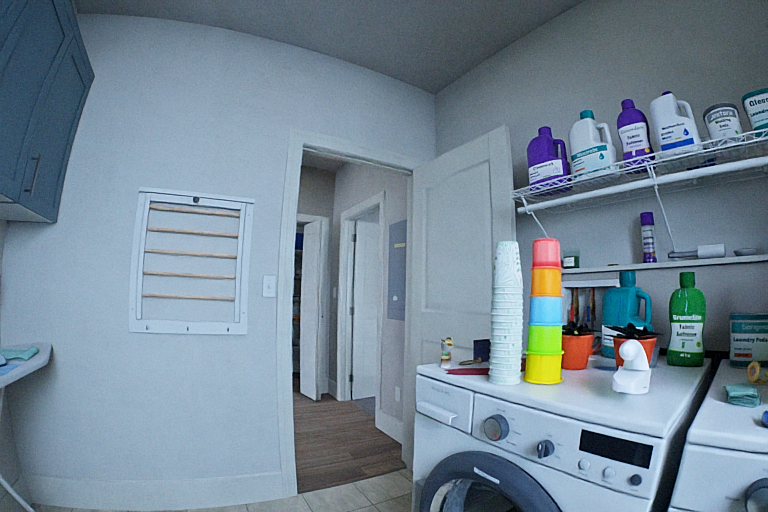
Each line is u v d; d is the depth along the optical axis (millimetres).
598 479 457
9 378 524
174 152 1410
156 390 1317
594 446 477
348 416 3060
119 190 1260
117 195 1255
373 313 3790
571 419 532
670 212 1011
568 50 1366
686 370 674
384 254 2876
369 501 1634
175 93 1397
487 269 1586
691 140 712
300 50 1786
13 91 517
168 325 1362
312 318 3570
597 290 1275
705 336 810
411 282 2126
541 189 1164
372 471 1996
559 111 1449
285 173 1718
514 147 1709
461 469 696
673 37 886
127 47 1219
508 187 1482
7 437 777
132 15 1201
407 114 2202
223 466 1451
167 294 1355
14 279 935
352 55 1899
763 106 495
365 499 1652
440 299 1875
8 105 515
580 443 502
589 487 472
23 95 582
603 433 468
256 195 1644
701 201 898
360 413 3163
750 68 631
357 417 3044
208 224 1507
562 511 506
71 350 1097
